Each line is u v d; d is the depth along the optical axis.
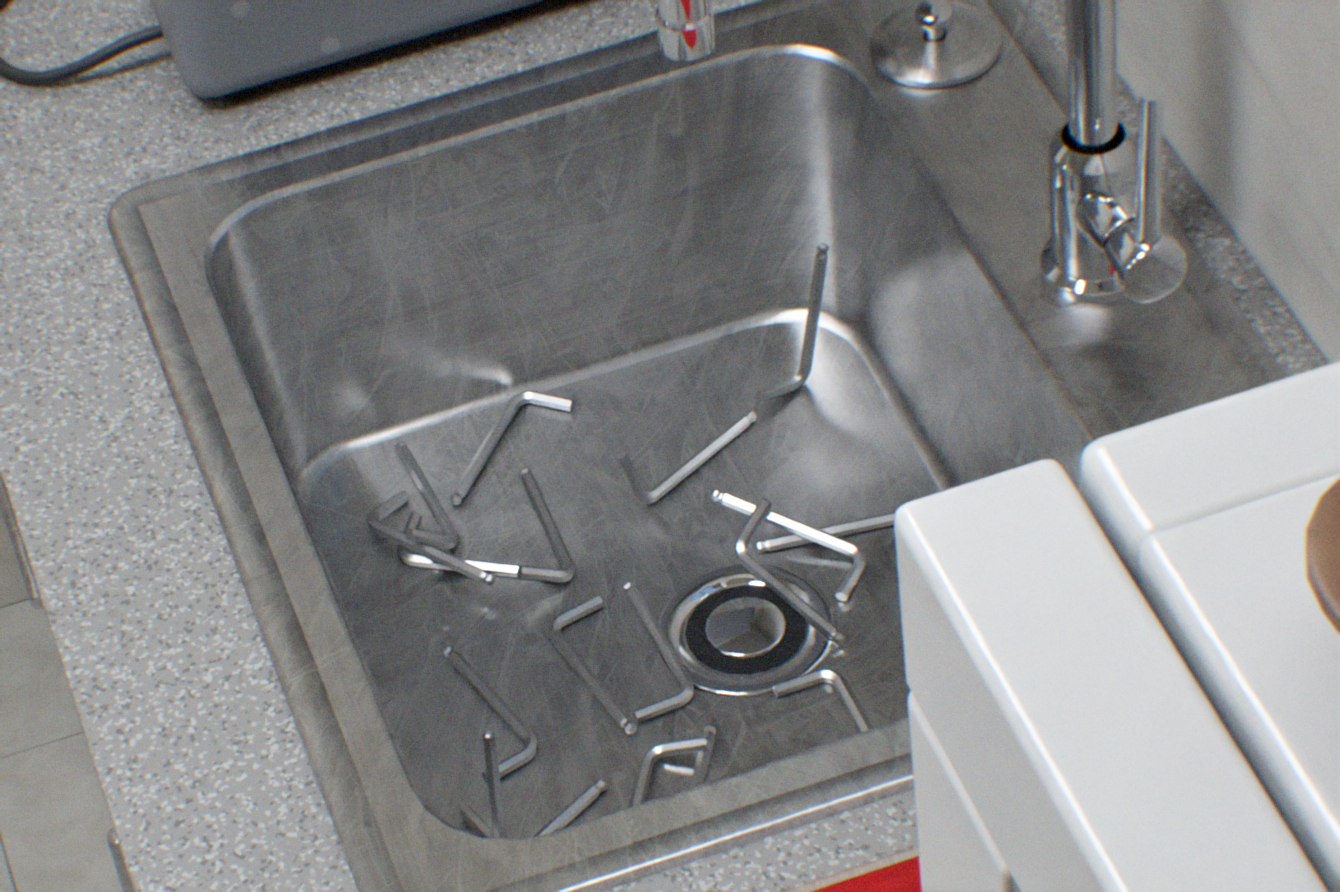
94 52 2.043
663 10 1.632
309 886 1.613
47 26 2.065
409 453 2.031
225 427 1.818
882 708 1.870
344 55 1.987
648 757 1.858
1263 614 0.569
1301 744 0.550
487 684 1.906
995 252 1.838
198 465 1.804
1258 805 0.546
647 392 2.051
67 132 1.997
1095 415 1.751
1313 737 0.551
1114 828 0.546
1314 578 0.533
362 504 2.017
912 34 1.952
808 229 2.043
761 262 2.059
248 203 1.935
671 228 2.027
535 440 2.035
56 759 2.923
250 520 1.769
